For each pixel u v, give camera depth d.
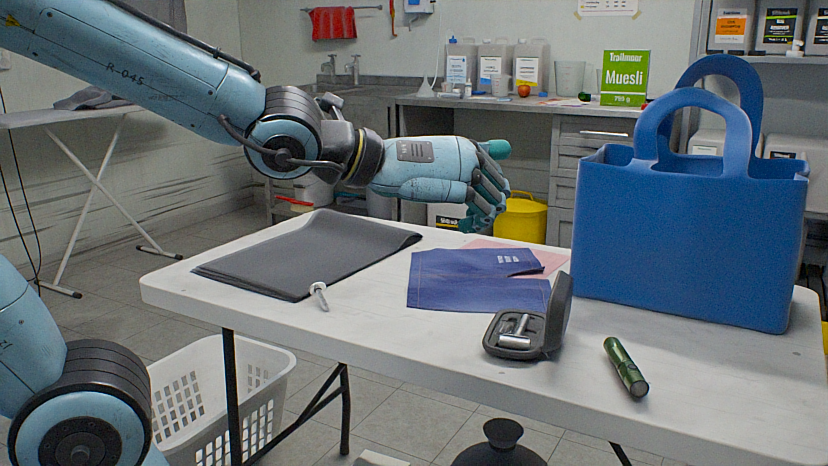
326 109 0.735
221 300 1.173
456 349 0.985
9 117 2.794
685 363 0.933
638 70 2.659
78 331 2.694
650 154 1.120
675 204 1.018
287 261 1.343
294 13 4.055
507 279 1.247
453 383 0.931
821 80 2.737
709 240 1.007
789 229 0.962
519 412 0.886
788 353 0.956
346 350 1.022
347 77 3.964
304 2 3.994
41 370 0.580
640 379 0.827
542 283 1.228
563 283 0.964
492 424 1.237
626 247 1.087
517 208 3.115
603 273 1.132
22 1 0.499
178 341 2.604
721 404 0.829
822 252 2.915
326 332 1.044
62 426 0.575
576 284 1.161
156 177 3.903
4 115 2.872
